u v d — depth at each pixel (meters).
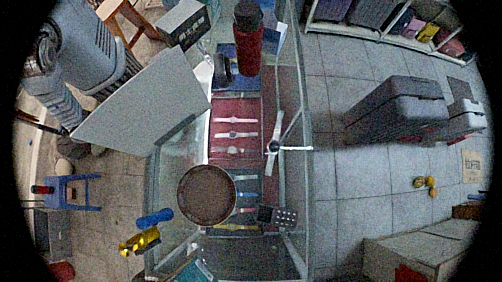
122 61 0.521
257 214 0.480
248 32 0.387
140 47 1.776
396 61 1.733
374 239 1.261
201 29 0.594
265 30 0.500
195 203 0.492
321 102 1.607
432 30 1.479
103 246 1.315
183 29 0.527
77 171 1.469
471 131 0.989
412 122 0.840
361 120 1.202
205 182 0.505
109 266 1.273
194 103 0.468
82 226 1.348
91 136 0.290
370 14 1.463
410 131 1.040
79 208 1.161
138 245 0.347
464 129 0.961
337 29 1.691
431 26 1.437
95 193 1.426
